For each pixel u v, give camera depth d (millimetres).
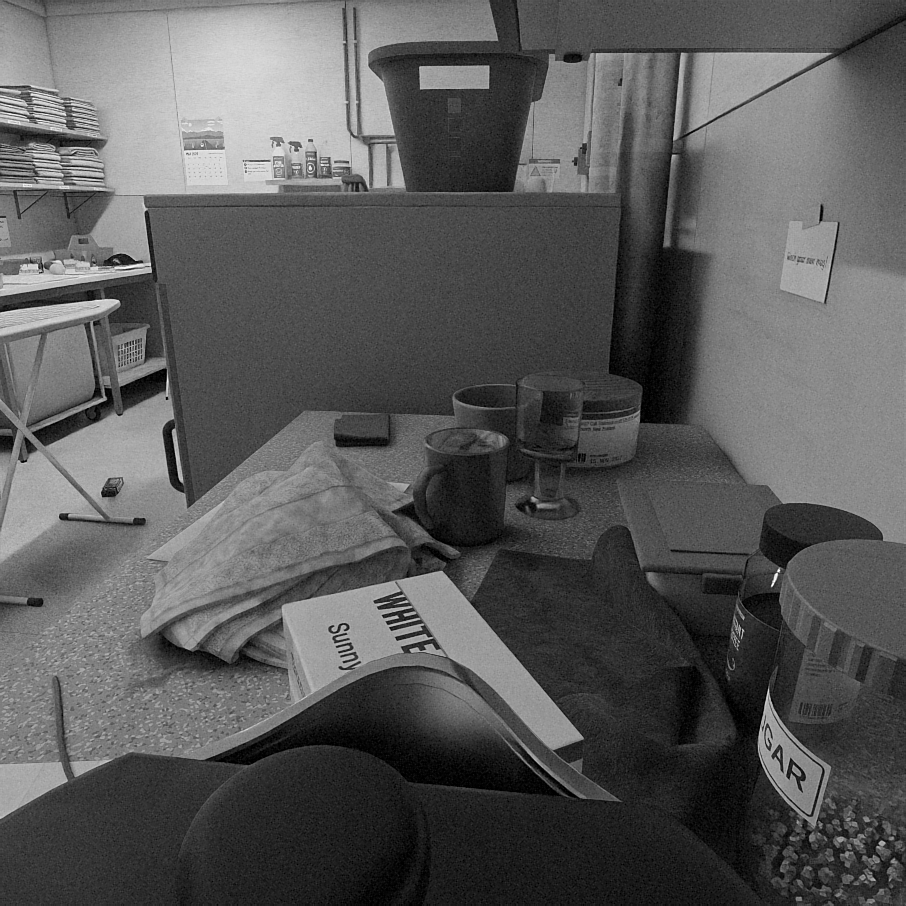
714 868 83
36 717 410
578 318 1037
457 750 127
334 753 70
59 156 4252
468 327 1061
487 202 995
